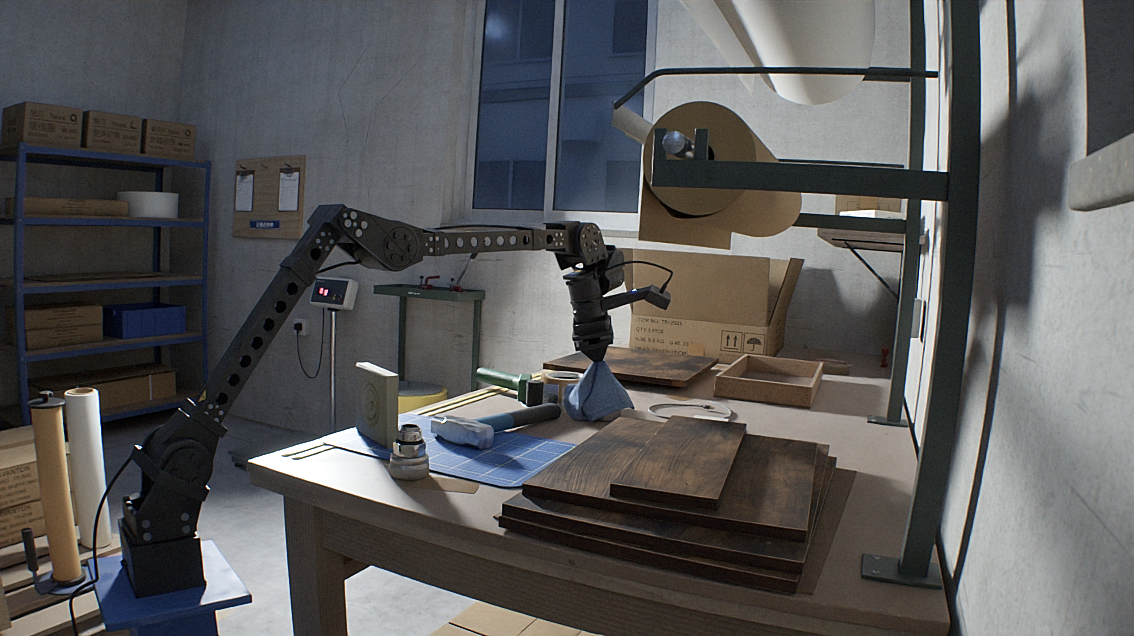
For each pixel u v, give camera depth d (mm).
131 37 3619
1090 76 344
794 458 926
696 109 799
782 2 762
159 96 3888
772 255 2597
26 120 2753
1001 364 568
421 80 3200
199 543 735
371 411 1064
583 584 750
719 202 798
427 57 3177
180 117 4011
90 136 3103
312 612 923
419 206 3255
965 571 583
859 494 914
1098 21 337
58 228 3385
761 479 833
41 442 1509
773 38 908
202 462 738
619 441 984
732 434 989
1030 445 435
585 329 1229
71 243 3475
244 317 3845
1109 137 343
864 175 650
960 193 602
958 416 779
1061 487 350
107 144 3205
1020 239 528
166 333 3664
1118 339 288
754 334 1969
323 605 925
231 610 1842
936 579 634
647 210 867
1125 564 238
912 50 1251
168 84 3933
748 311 1962
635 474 794
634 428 1060
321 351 3542
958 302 612
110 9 3445
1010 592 415
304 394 3679
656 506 733
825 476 939
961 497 677
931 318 1217
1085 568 285
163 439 729
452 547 781
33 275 3271
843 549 729
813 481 872
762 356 1875
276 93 3618
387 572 2212
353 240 863
